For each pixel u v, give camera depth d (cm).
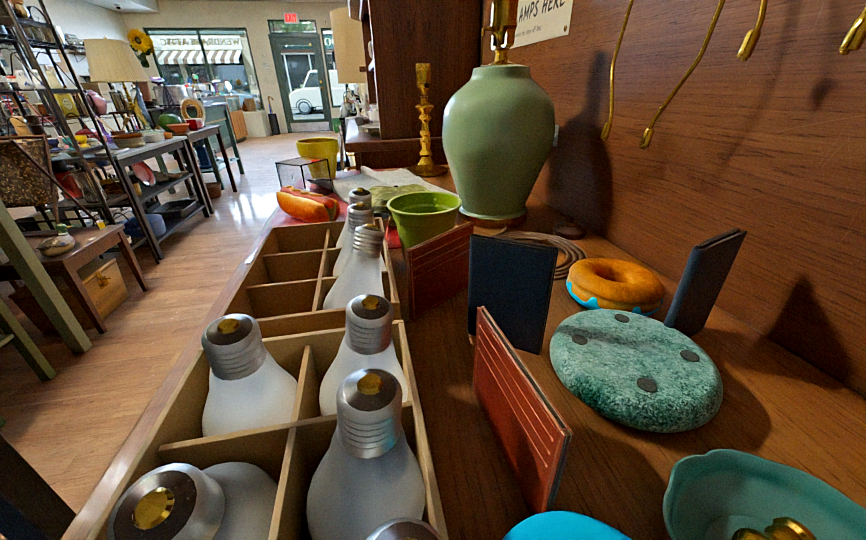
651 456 22.1
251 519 14.2
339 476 13.9
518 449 19.7
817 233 27.3
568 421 24.5
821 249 27.2
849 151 25.0
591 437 23.3
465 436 23.6
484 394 24.2
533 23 65.1
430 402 26.2
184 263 226.9
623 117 45.9
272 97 801.1
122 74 264.3
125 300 188.2
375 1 88.9
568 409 25.4
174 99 345.1
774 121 29.3
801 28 26.9
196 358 22.2
